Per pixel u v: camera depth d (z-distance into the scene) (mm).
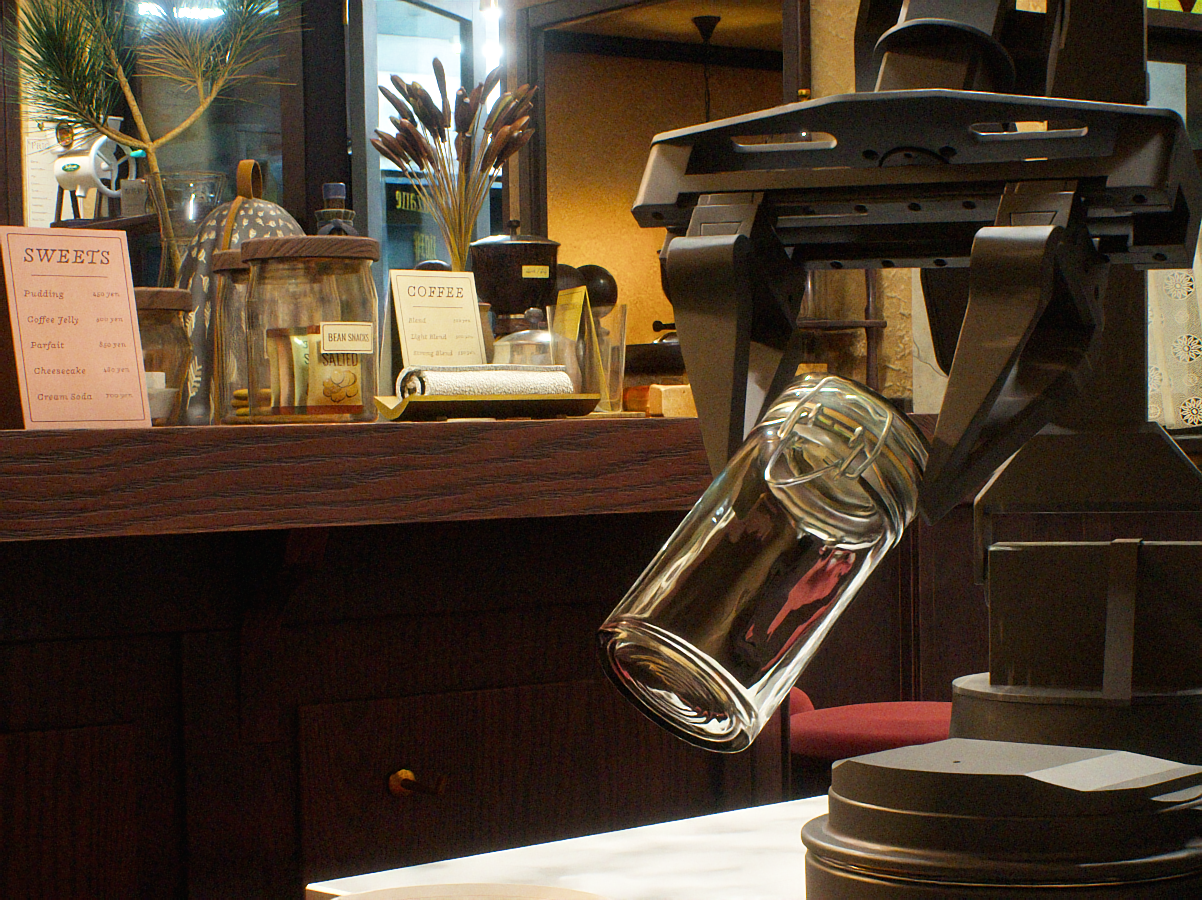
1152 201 637
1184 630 1040
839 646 4357
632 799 2031
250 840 1822
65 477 1588
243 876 1820
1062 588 1053
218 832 1806
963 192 658
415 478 1742
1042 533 4593
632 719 2028
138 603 1759
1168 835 512
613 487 1843
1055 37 714
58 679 1741
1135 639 1046
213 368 2403
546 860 1131
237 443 1659
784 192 681
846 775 531
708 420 654
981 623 4509
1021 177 649
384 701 1889
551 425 1808
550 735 1981
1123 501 1047
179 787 1799
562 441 1814
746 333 666
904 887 509
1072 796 504
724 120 693
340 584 1855
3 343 1660
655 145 707
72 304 1666
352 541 1860
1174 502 1042
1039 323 665
